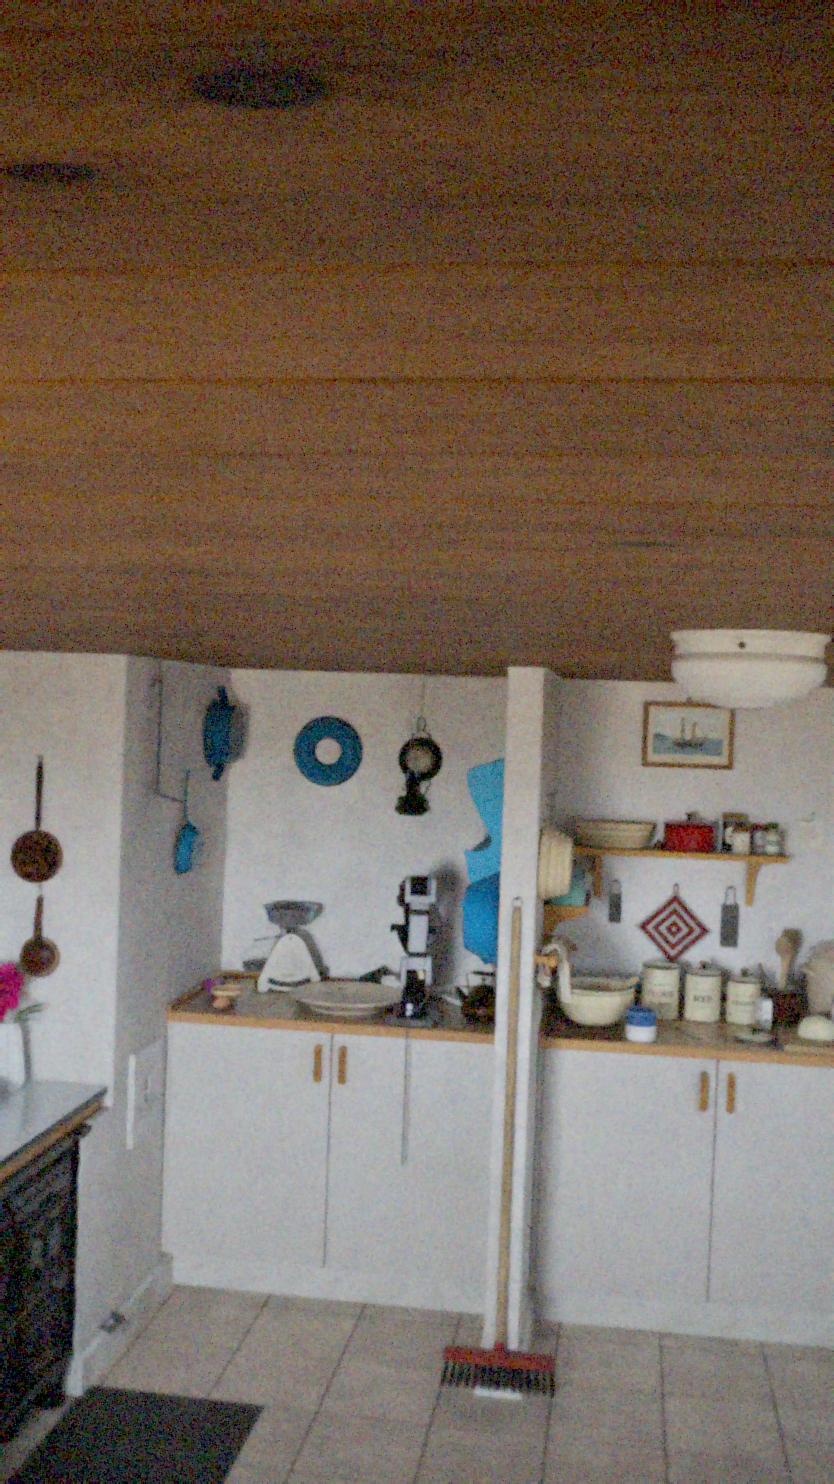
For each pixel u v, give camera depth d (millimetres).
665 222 382
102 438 722
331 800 4842
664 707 4661
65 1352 3633
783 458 712
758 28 273
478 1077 4176
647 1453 3493
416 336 508
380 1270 4228
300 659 3784
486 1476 3361
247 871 4892
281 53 291
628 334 495
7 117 328
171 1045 4319
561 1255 4145
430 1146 4200
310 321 493
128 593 1730
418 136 331
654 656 2890
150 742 4085
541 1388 3713
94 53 294
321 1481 3313
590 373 553
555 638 2380
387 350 529
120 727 3863
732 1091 4032
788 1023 4400
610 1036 4121
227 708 4632
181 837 4327
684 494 836
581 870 4154
